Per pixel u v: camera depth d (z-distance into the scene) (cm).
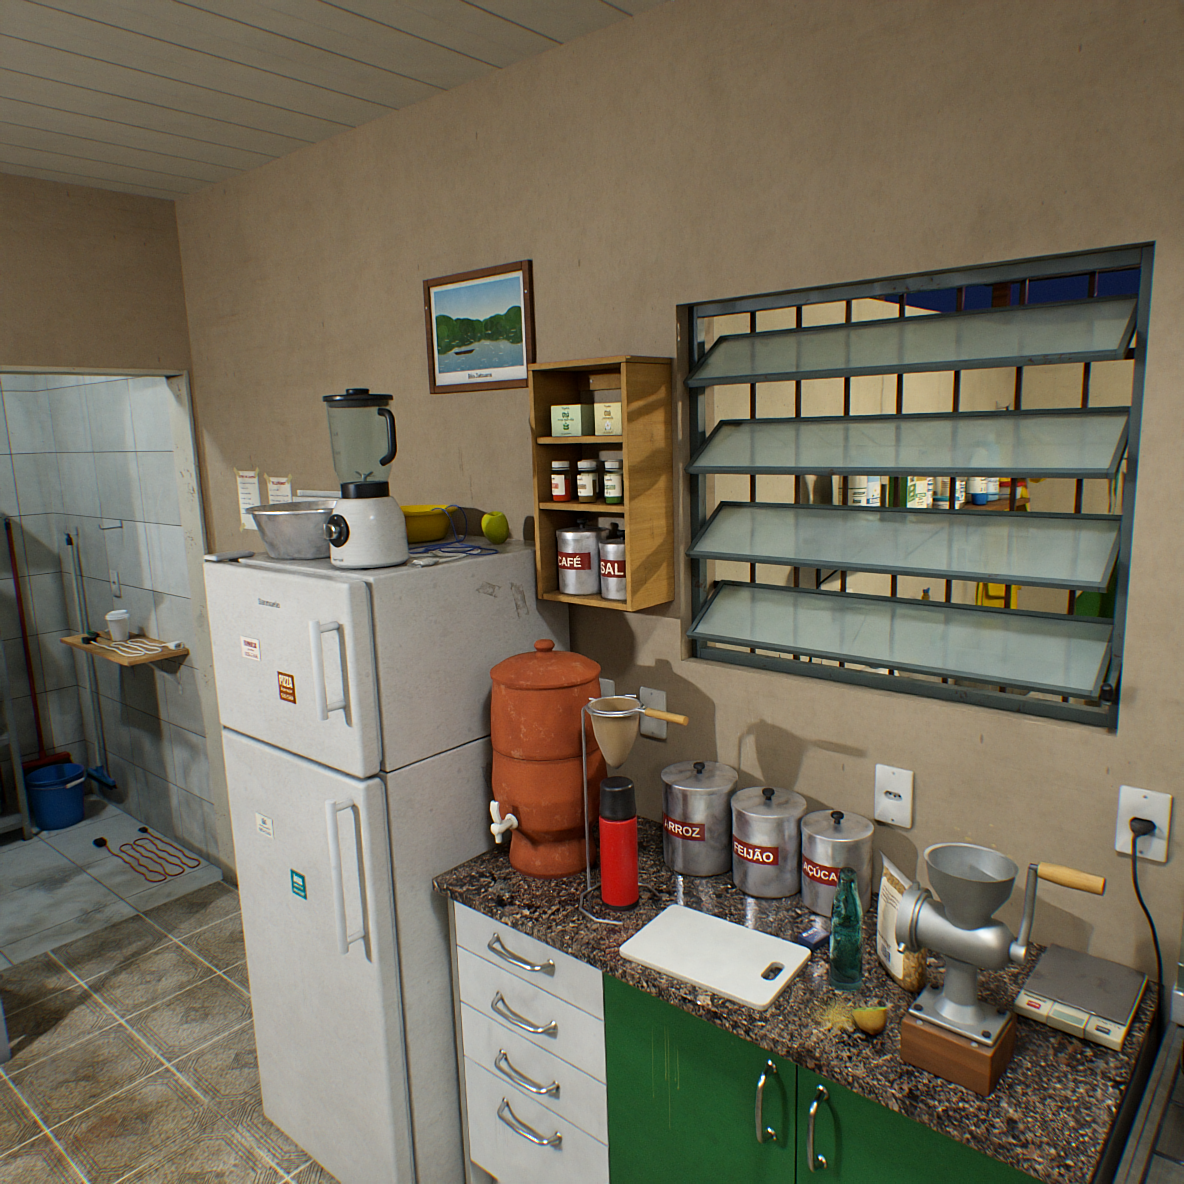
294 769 203.5
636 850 182.6
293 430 302.2
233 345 318.4
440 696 199.8
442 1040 210.3
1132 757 152.3
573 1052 183.1
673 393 200.9
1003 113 149.6
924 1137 133.9
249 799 220.1
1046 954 159.4
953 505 177.8
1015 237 151.3
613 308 207.9
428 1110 209.0
